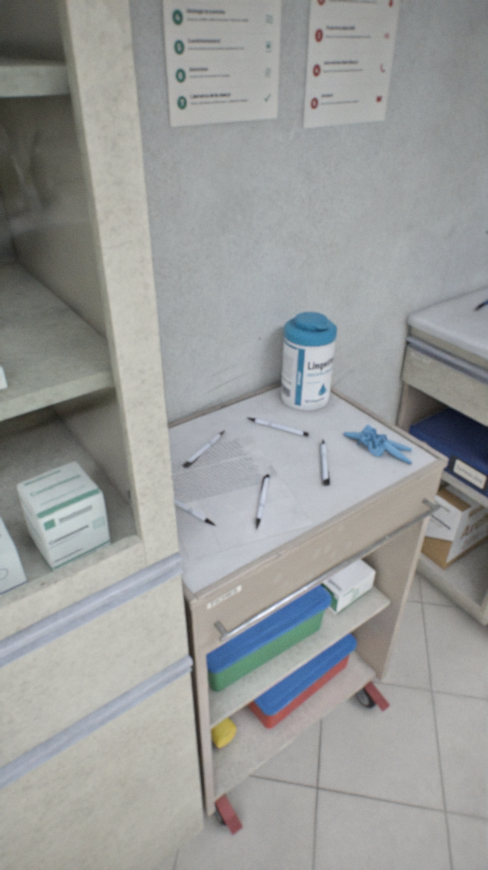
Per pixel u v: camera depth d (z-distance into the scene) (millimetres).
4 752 683
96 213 437
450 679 1581
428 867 1223
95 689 731
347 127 1058
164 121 852
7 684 630
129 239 463
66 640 652
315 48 939
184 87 843
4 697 637
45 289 719
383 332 1430
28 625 605
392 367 1529
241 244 1043
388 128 1118
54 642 642
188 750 972
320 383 1152
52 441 870
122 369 519
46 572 658
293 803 1324
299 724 1362
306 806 1319
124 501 759
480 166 1341
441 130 1207
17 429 897
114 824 942
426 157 1219
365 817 1301
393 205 1230
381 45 1012
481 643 1675
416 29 1043
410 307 1446
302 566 924
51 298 695
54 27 452
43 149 566
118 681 752
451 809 1315
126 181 438
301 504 951
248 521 916
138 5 758
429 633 1702
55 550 635
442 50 1103
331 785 1356
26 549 688
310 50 935
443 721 1484
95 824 904
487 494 1512
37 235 683
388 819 1297
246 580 843
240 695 1121
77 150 497
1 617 577
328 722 1480
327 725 1474
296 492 976
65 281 653
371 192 1173
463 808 1317
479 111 1248
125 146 425
